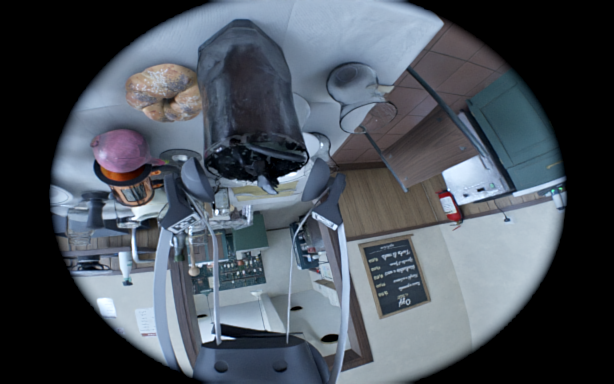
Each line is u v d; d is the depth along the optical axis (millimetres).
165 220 117
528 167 1150
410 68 554
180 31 158
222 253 5936
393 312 1949
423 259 2265
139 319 1470
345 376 1646
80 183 402
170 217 119
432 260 2287
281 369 82
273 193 150
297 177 582
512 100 1152
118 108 233
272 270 8201
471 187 1612
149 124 279
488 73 1177
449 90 1347
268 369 80
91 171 366
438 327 2011
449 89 1335
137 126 276
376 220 2307
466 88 1338
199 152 385
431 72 1151
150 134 302
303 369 84
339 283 2038
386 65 246
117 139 245
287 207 4620
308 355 92
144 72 185
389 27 189
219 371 78
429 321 2016
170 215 119
